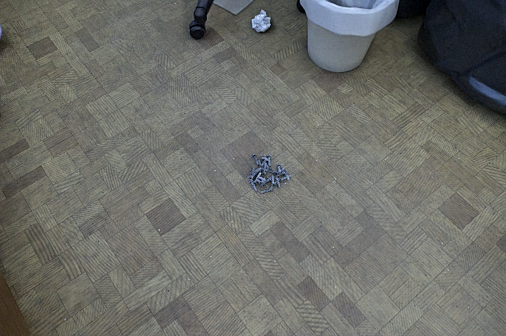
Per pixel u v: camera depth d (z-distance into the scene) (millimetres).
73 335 962
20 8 1512
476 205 1122
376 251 1060
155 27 1462
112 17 1488
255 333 963
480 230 1087
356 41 1222
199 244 1069
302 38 1435
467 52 1206
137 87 1328
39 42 1427
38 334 963
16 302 998
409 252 1058
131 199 1133
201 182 1158
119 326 971
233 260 1048
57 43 1425
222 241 1073
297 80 1341
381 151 1208
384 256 1053
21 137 1234
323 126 1252
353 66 1344
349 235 1081
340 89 1322
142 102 1298
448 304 995
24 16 1491
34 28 1461
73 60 1386
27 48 1413
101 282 1022
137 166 1184
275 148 1213
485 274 1030
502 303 996
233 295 1006
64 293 1009
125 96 1310
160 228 1091
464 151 1207
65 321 977
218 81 1340
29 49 1411
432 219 1103
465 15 1152
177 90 1321
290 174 1170
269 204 1125
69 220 1103
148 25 1467
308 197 1135
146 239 1076
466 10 1142
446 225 1094
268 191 1144
